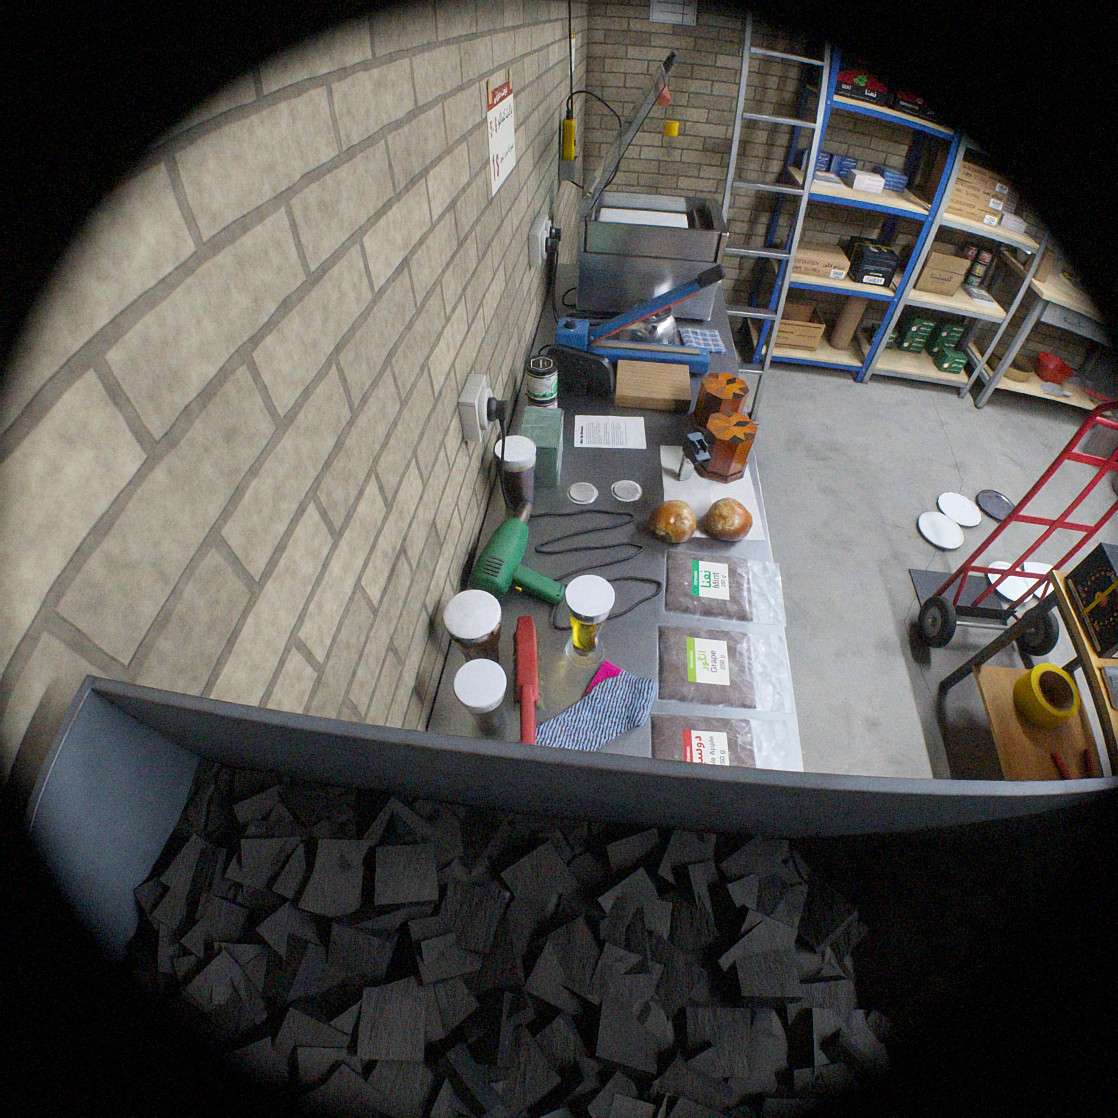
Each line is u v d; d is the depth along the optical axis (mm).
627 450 1266
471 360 908
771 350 2455
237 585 355
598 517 1132
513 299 1211
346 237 438
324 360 436
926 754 1645
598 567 1050
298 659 446
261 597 385
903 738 1681
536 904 211
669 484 1195
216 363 307
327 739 183
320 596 475
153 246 238
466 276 817
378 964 188
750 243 2802
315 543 457
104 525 239
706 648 903
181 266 262
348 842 221
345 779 235
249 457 353
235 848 225
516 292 1237
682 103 2286
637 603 991
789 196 2567
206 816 236
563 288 1785
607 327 1400
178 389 278
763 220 2690
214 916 198
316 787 247
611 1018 178
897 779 168
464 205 755
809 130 2288
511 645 941
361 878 214
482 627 777
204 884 207
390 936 193
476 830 232
